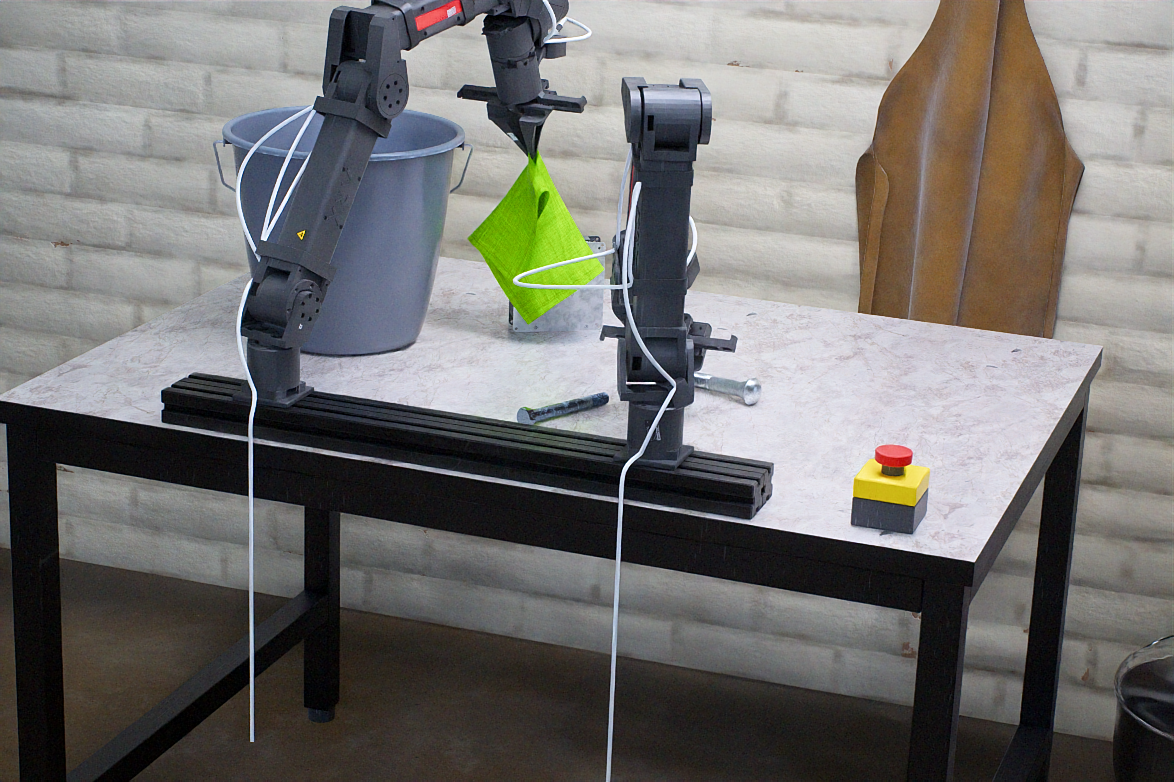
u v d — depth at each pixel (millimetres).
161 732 3283
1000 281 3598
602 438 2696
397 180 2986
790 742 3812
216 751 3705
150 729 3273
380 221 2998
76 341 4270
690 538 2602
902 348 3213
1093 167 3603
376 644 4106
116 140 4124
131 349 3077
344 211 2784
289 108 3198
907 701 3950
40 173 4190
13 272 4266
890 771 3729
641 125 2541
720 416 2913
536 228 3073
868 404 2980
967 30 3510
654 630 4059
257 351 2750
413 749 3738
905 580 2540
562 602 4105
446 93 3908
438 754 3725
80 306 4242
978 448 2838
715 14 3727
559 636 4120
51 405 2856
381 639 4126
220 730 3774
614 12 3772
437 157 3024
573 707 3902
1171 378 3655
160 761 3667
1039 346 3246
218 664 3479
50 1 4093
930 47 3583
